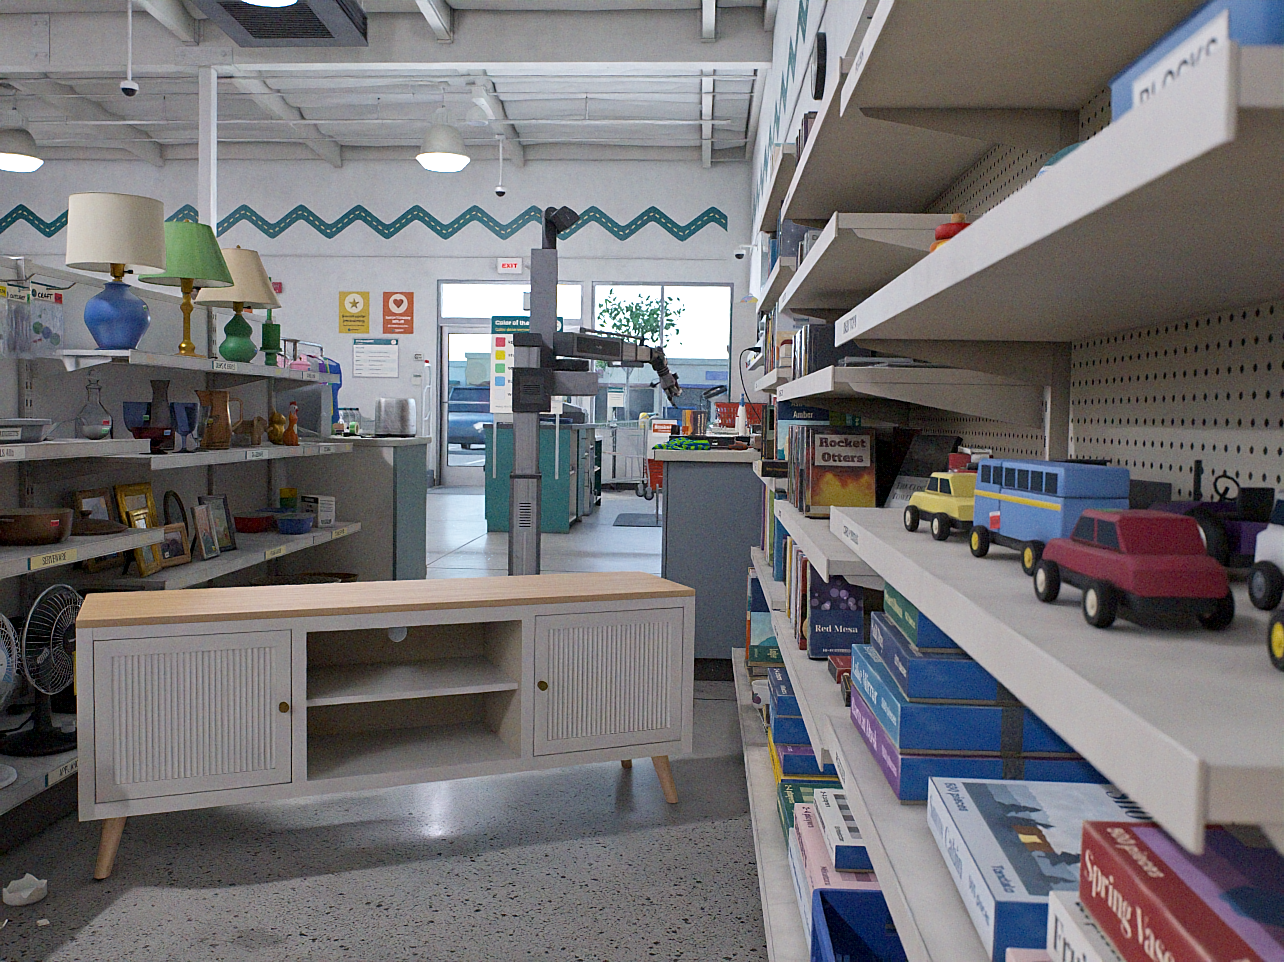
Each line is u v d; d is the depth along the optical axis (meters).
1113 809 1.054
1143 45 1.249
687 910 2.193
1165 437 1.216
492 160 14.482
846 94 1.472
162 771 2.305
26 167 12.223
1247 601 0.779
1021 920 0.846
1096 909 0.687
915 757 1.209
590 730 2.684
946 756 1.212
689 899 2.243
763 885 1.959
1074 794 1.095
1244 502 0.859
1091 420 1.451
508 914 2.161
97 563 3.302
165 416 4.004
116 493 3.523
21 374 3.127
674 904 2.219
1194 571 0.642
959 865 0.980
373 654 2.806
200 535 3.589
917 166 2.134
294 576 4.684
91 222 3.150
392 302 14.649
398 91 12.297
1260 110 0.392
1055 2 1.128
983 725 1.213
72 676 2.752
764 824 2.260
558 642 2.640
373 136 14.040
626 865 2.409
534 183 14.466
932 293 0.892
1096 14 1.158
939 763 1.208
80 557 2.716
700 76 10.918
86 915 2.114
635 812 2.734
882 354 2.710
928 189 2.344
